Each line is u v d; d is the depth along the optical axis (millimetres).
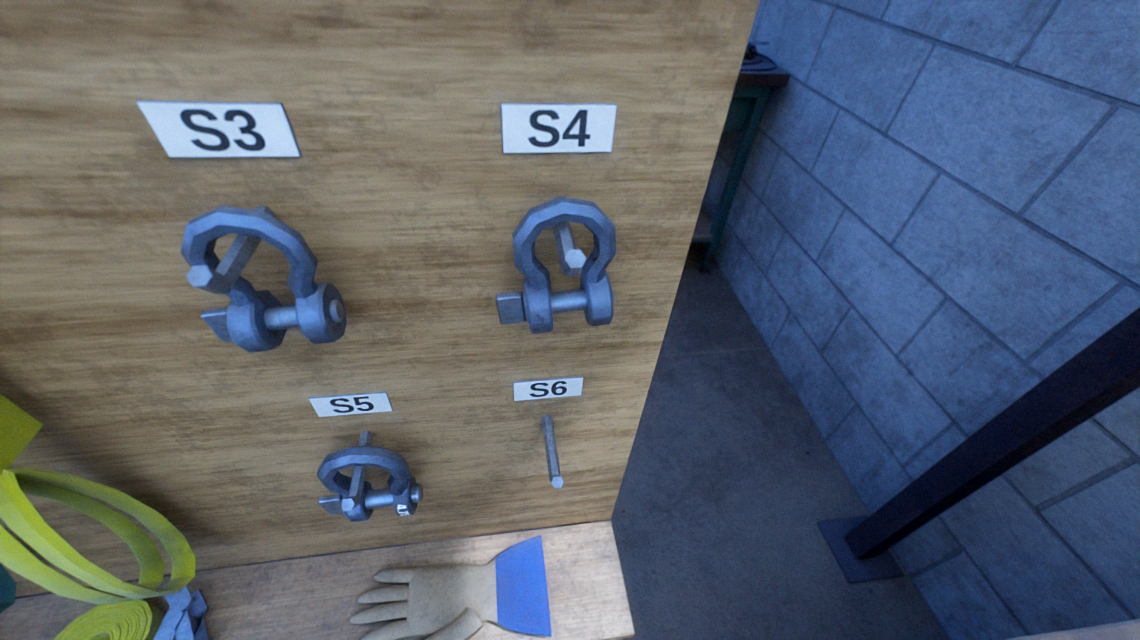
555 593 648
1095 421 815
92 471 454
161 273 314
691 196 331
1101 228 791
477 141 282
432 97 260
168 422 420
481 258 343
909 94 1121
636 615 1113
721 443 1474
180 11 219
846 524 1295
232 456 471
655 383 1638
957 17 1003
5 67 226
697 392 1619
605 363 451
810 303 1528
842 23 1316
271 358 383
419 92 257
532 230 279
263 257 316
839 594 1171
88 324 334
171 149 258
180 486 495
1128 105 753
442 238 326
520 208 318
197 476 486
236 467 485
